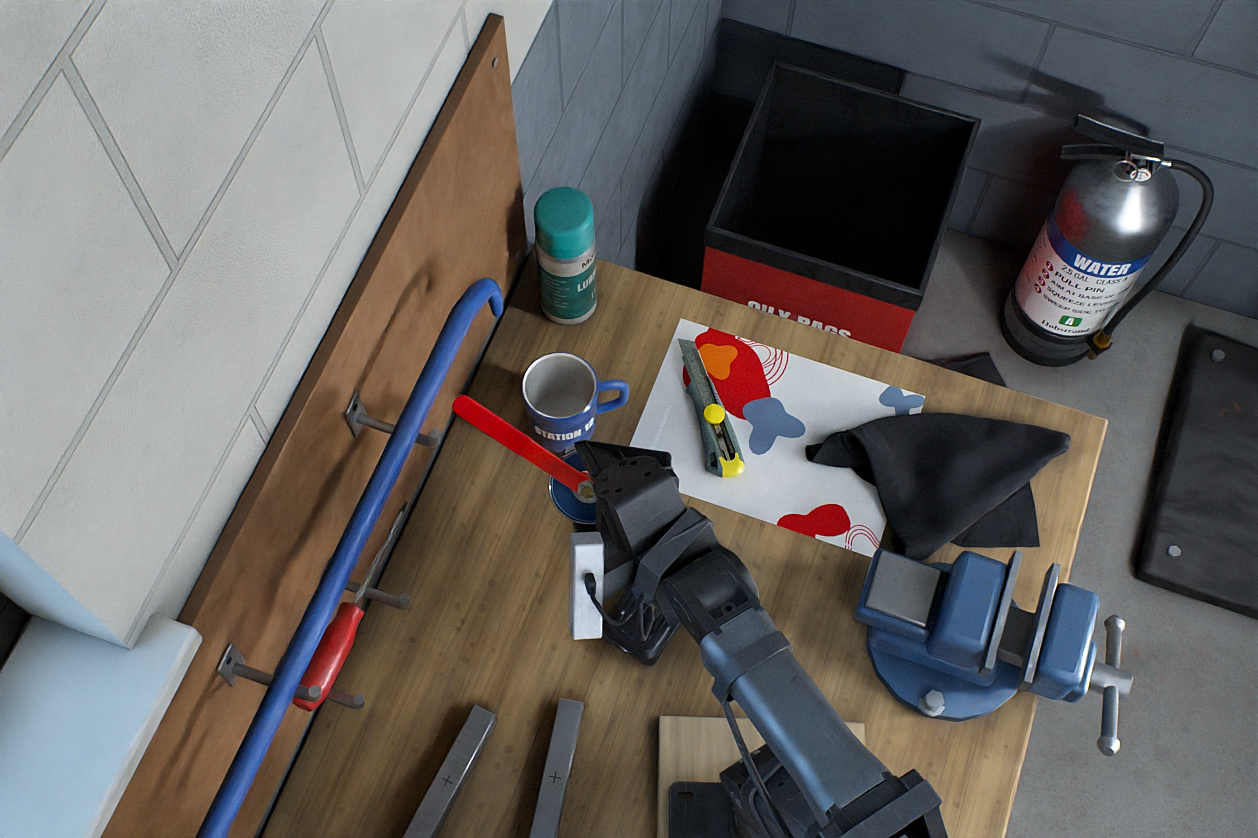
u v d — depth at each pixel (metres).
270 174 1.003
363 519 1.227
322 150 1.074
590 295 1.684
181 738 1.149
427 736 1.520
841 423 1.674
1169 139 2.423
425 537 1.611
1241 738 2.433
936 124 2.372
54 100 0.737
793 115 2.483
